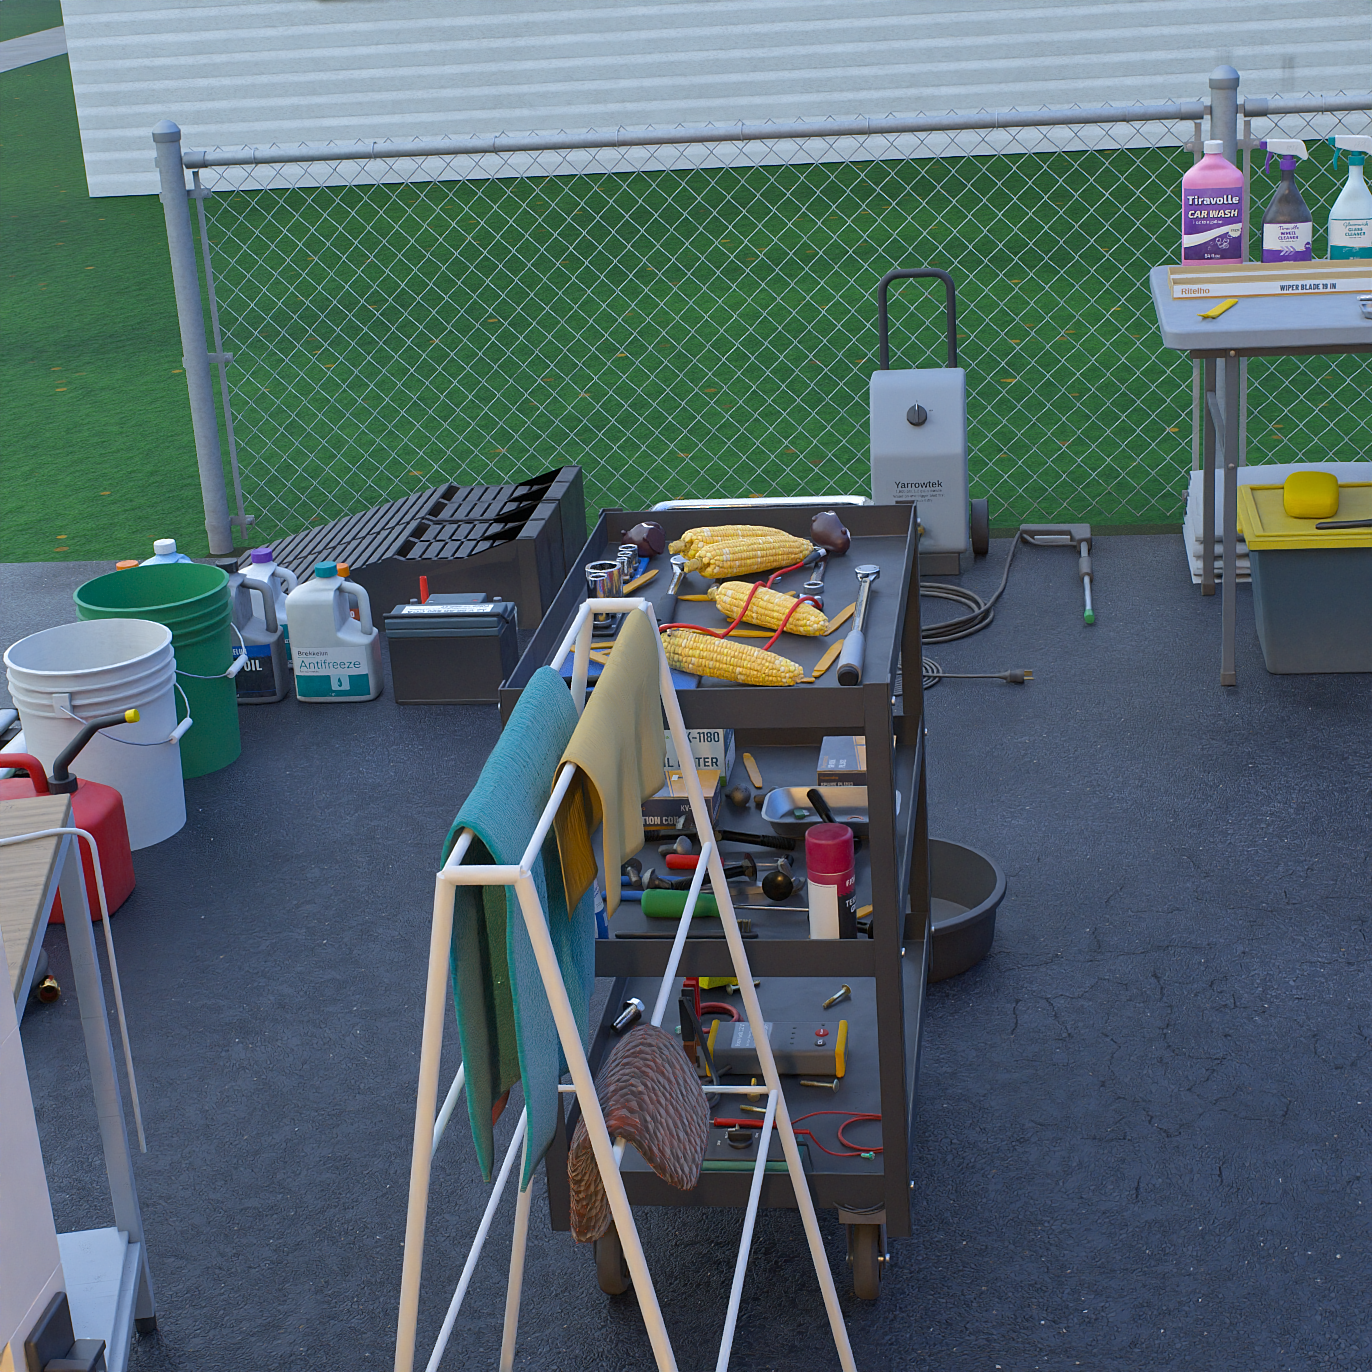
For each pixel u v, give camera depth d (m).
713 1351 2.943
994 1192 3.231
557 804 2.025
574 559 5.943
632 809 2.269
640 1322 3.009
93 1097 3.634
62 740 4.406
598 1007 3.798
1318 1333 2.898
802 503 3.412
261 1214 3.299
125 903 4.283
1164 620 5.325
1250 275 4.949
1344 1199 3.161
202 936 4.135
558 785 2.056
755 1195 2.489
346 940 4.084
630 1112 2.033
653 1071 2.096
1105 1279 3.030
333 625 5.111
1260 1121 3.355
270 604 5.167
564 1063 2.248
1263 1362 2.853
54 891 2.656
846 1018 3.355
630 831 2.266
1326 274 4.929
